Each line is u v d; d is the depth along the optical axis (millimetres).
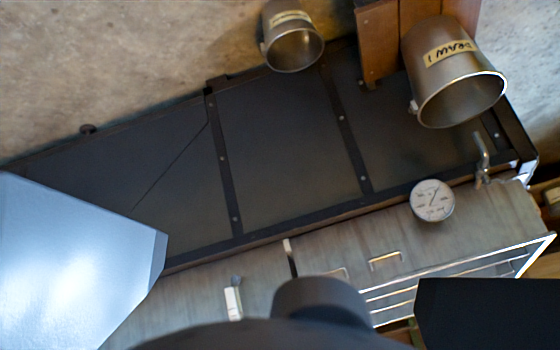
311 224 1600
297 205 1664
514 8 2038
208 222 1720
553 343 83
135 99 1994
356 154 1683
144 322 1647
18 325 79
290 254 1661
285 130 1799
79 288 96
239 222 1686
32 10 1522
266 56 1686
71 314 95
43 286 84
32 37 1611
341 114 1763
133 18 1637
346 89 1807
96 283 102
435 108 1563
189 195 1785
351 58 1858
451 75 1341
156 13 1641
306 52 1764
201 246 1689
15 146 2080
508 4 2007
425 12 1449
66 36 1639
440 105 1569
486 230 1499
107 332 111
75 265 93
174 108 1963
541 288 88
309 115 1800
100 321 107
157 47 1774
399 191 1571
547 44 2321
